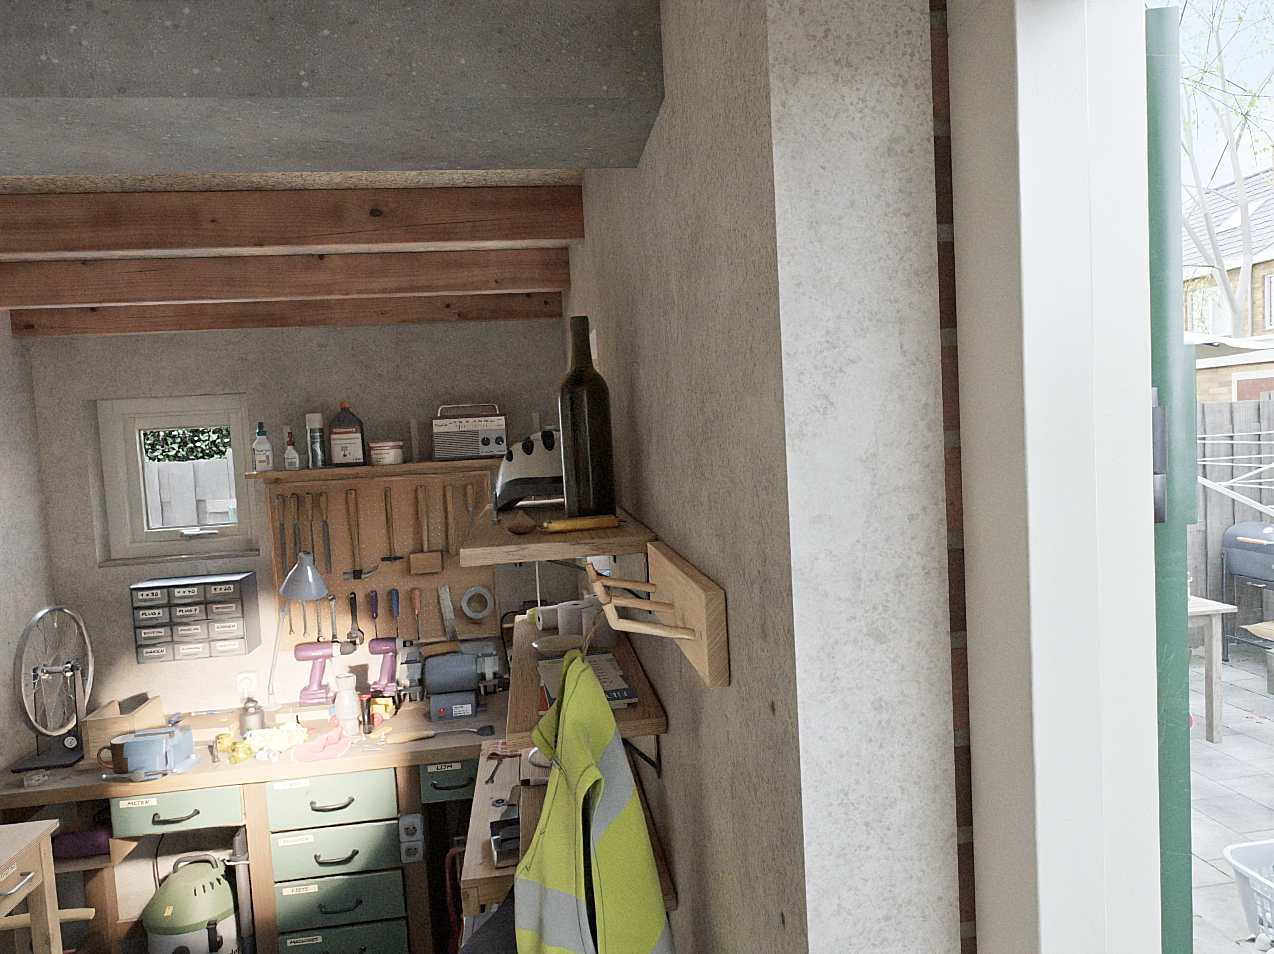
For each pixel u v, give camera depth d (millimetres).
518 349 3041
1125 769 468
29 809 2498
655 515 1017
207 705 2956
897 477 493
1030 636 438
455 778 2494
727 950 747
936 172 486
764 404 521
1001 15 428
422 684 2767
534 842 814
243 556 2946
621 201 1148
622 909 776
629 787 792
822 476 486
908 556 496
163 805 2382
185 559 2920
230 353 2904
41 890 2071
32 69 709
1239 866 2695
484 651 2749
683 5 679
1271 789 3768
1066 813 446
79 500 2861
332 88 743
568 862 779
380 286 2319
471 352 3019
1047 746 442
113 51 717
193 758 2439
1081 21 423
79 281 2211
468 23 756
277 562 2939
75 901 2875
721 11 563
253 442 2930
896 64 479
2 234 1640
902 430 492
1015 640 451
